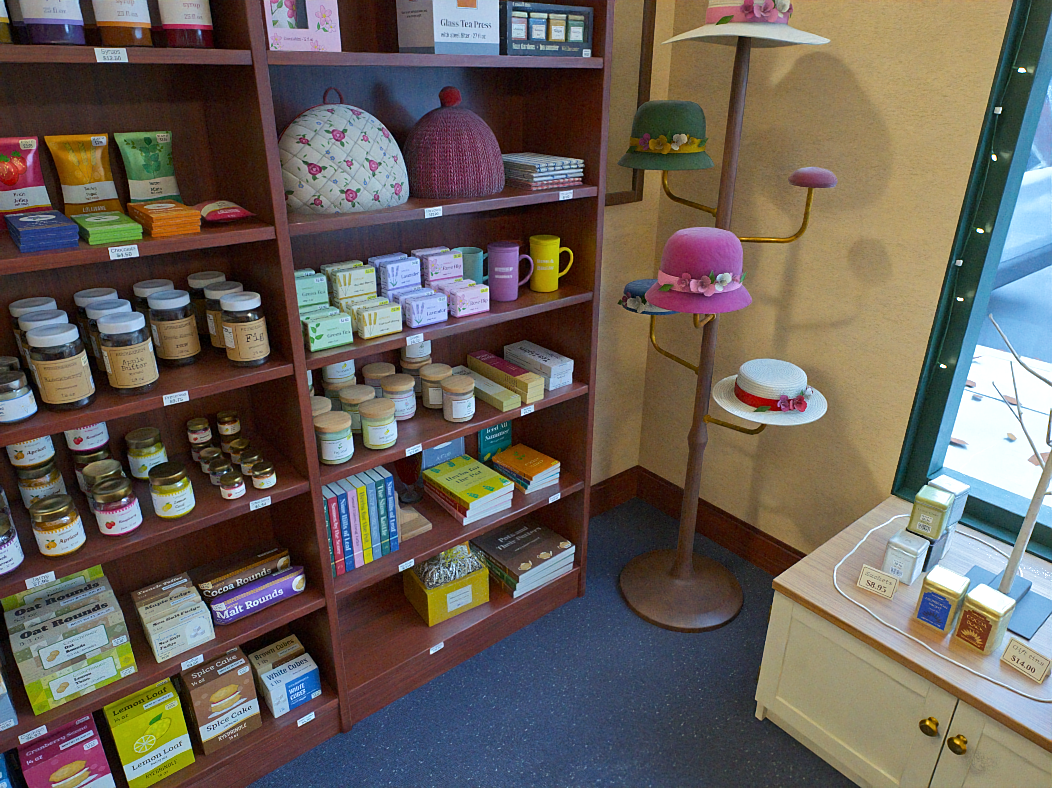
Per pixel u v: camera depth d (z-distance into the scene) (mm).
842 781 1668
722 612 2140
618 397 2517
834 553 1718
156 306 1300
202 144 1411
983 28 1532
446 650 1928
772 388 1724
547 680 1932
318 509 1509
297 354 1366
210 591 1546
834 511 2114
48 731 1297
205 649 1455
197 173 1422
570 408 2025
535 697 1880
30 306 1257
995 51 1526
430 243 1816
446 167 1513
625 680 1935
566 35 1581
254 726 1633
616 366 2456
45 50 988
